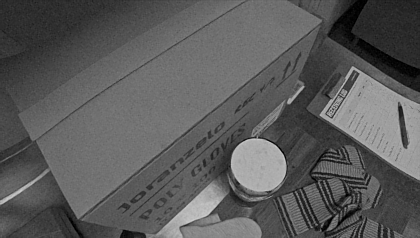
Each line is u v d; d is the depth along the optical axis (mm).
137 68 273
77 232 432
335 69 623
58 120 239
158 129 232
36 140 229
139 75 268
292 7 328
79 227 437
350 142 518
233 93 255
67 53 292
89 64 280
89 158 218
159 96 253
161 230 436
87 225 439
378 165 487
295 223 430
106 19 324
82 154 220
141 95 254
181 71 270
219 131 306
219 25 309
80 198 199
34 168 467
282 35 297
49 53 294
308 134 528
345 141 519
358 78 605
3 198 465
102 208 211
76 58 287
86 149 223
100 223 228
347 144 515
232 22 312
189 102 248
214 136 304
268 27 306
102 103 250
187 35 299
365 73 616
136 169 212
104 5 419
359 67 631
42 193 471
